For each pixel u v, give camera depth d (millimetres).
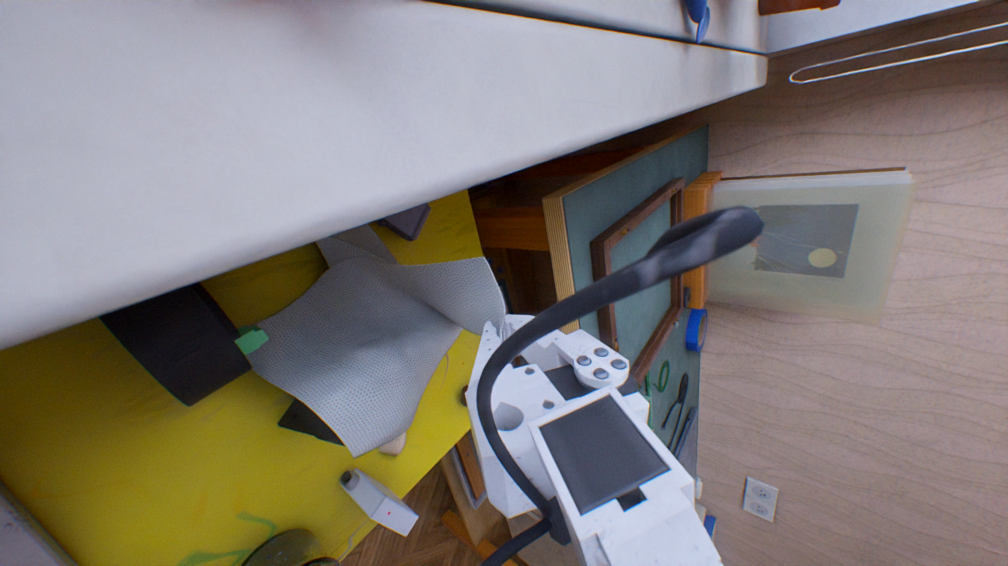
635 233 503
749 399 1019
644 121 183
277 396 263
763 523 1184
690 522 75
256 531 263
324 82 62
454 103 85
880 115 627
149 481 213
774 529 1166
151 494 215
